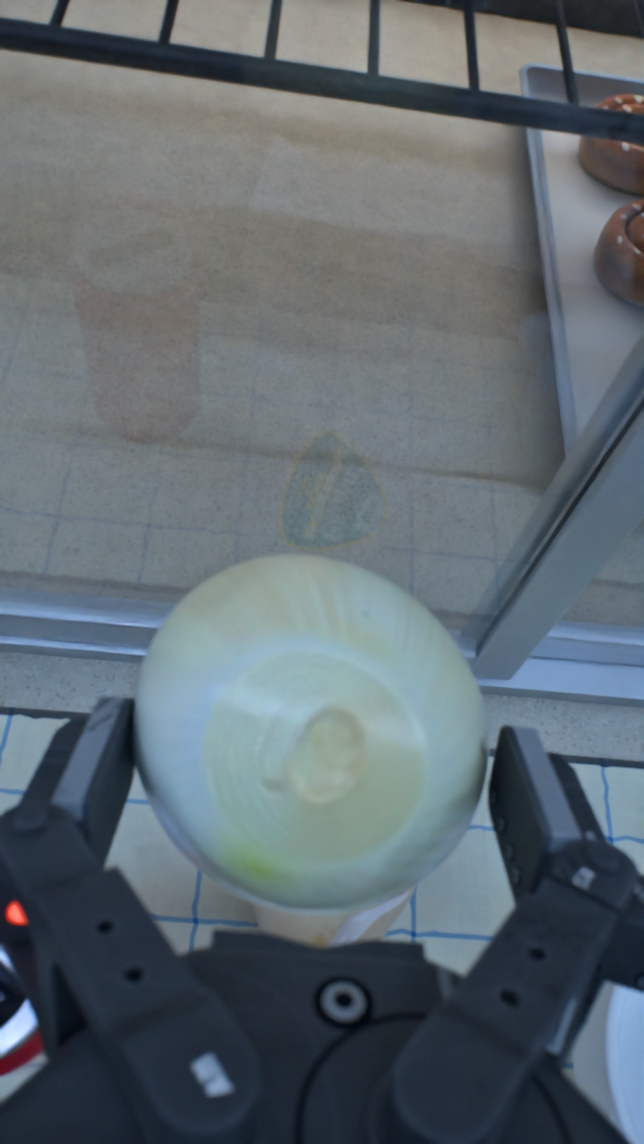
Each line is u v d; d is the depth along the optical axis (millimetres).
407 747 154
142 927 111
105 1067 99
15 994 270
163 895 397
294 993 111
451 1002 105
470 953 401
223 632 160
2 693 435
